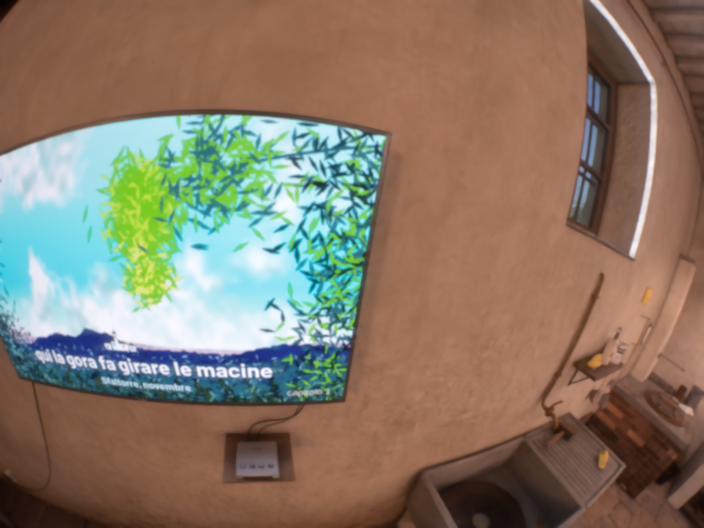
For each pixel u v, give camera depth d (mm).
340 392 619
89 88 207
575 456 1183
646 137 787
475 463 1221
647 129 761
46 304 291
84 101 216
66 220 262
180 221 358
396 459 992
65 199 246
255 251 424
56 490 525
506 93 482
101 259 323
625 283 1088
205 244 390
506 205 625
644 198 909
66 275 298
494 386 970
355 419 794
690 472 1034
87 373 384
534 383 1099
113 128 241
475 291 716
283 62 345
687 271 1438
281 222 417
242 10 258
